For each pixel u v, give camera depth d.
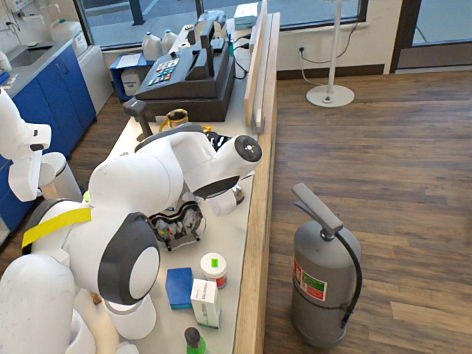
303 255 1.208
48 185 0.937
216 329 0.810
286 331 1.547
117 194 0.504
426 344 1.377
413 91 2.585
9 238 2.500
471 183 1.873
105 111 3.630
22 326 0.389
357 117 2.526
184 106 1.474
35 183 0.847
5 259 2.348
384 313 1.501
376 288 1.588
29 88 2.563
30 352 0.386
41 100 2.688
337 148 2.338
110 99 3.818
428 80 2.638
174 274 0.923
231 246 0.973
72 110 3.073
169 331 0.835
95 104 3.589
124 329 0.816
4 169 2.345
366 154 2.229
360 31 2.725
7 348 0.385
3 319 0.395
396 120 2.396
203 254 0.977
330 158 2.284
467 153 2.030
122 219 0.473
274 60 1.745
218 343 0.785
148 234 0.459
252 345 0.763
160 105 1.519
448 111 2.332
